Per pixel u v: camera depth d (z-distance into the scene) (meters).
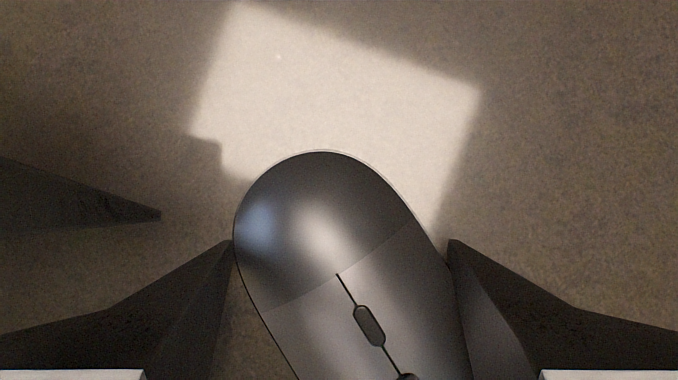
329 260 0.116
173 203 0.142
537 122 0.142
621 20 0.143
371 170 0.134
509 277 0.108
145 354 0.080
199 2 0.144
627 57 0.142
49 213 0.078
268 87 0.143
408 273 0.123
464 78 0.143
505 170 0.142
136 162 0.143
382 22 0.143
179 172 0.143
